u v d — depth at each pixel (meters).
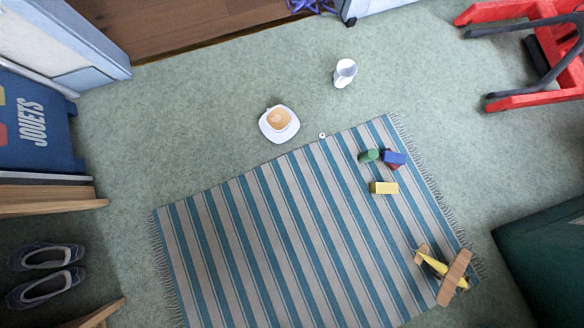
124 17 0.707
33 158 0.471
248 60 0.674
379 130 0.619
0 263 0.547
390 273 0.539
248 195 0.579
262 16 0.710
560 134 0.626
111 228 0.566
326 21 0.706
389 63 0.674
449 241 0.556
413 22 0.707
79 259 0.546
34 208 0.406
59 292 0.493
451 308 0.529
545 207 0.581
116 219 0.571
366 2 0.638
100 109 0.638
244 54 0.679
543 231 0.482
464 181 0.596
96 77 0.614
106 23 0.702
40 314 0.523
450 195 0.587
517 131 0.627
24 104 0.490
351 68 0.604
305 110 0.639
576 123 0.633
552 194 0.589
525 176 0.599
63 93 0.610
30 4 0.400
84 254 0.548
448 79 0.663
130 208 0.577
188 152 0.611
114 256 0.552
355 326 0.514
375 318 0.518
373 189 0.559
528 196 0.588
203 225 0.562
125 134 0.621
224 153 0.610
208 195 0.578
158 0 0.722
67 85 0.607
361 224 0.564
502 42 0.691
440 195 0.584
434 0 0.726
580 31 0.527
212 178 0.595
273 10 0.715
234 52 0.680
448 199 0.585
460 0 0.726
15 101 0.474
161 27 0.699
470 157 0.610
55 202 0.445
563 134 0.626
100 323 0.494
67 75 0.575
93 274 0.542
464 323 0.522
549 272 0.454
